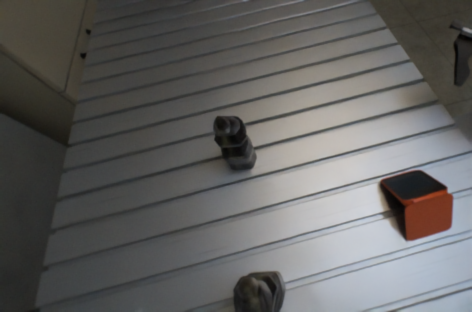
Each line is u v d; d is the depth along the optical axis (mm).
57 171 823
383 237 417
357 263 412
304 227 435
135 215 470
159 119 575
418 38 1620
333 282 392
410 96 549
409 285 382
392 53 614
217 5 768
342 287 388
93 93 631
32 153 754
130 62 676
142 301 401
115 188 500
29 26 685
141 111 590
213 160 525
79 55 858
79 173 523
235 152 436
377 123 523
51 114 811
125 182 515
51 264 441
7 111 760
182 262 424
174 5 793
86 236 459
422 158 478
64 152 870
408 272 390
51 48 742
